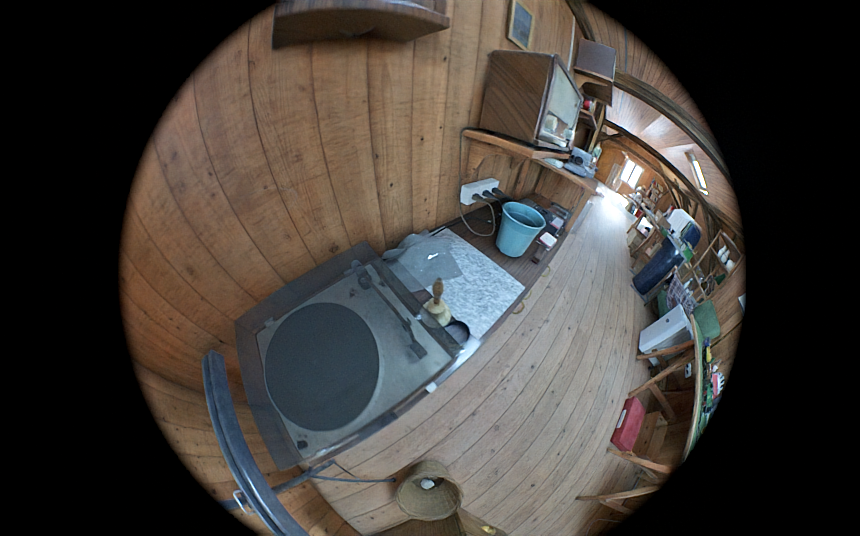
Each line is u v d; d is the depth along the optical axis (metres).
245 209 0.216
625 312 1.159
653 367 0.671
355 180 0.367
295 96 0.150
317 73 0.140
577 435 0.582
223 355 0.288
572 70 0.424
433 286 0.354
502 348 1.003
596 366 0.870
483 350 0.995
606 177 5.105
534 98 0.261
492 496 0.417
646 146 1.321
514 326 1.099
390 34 0.122
